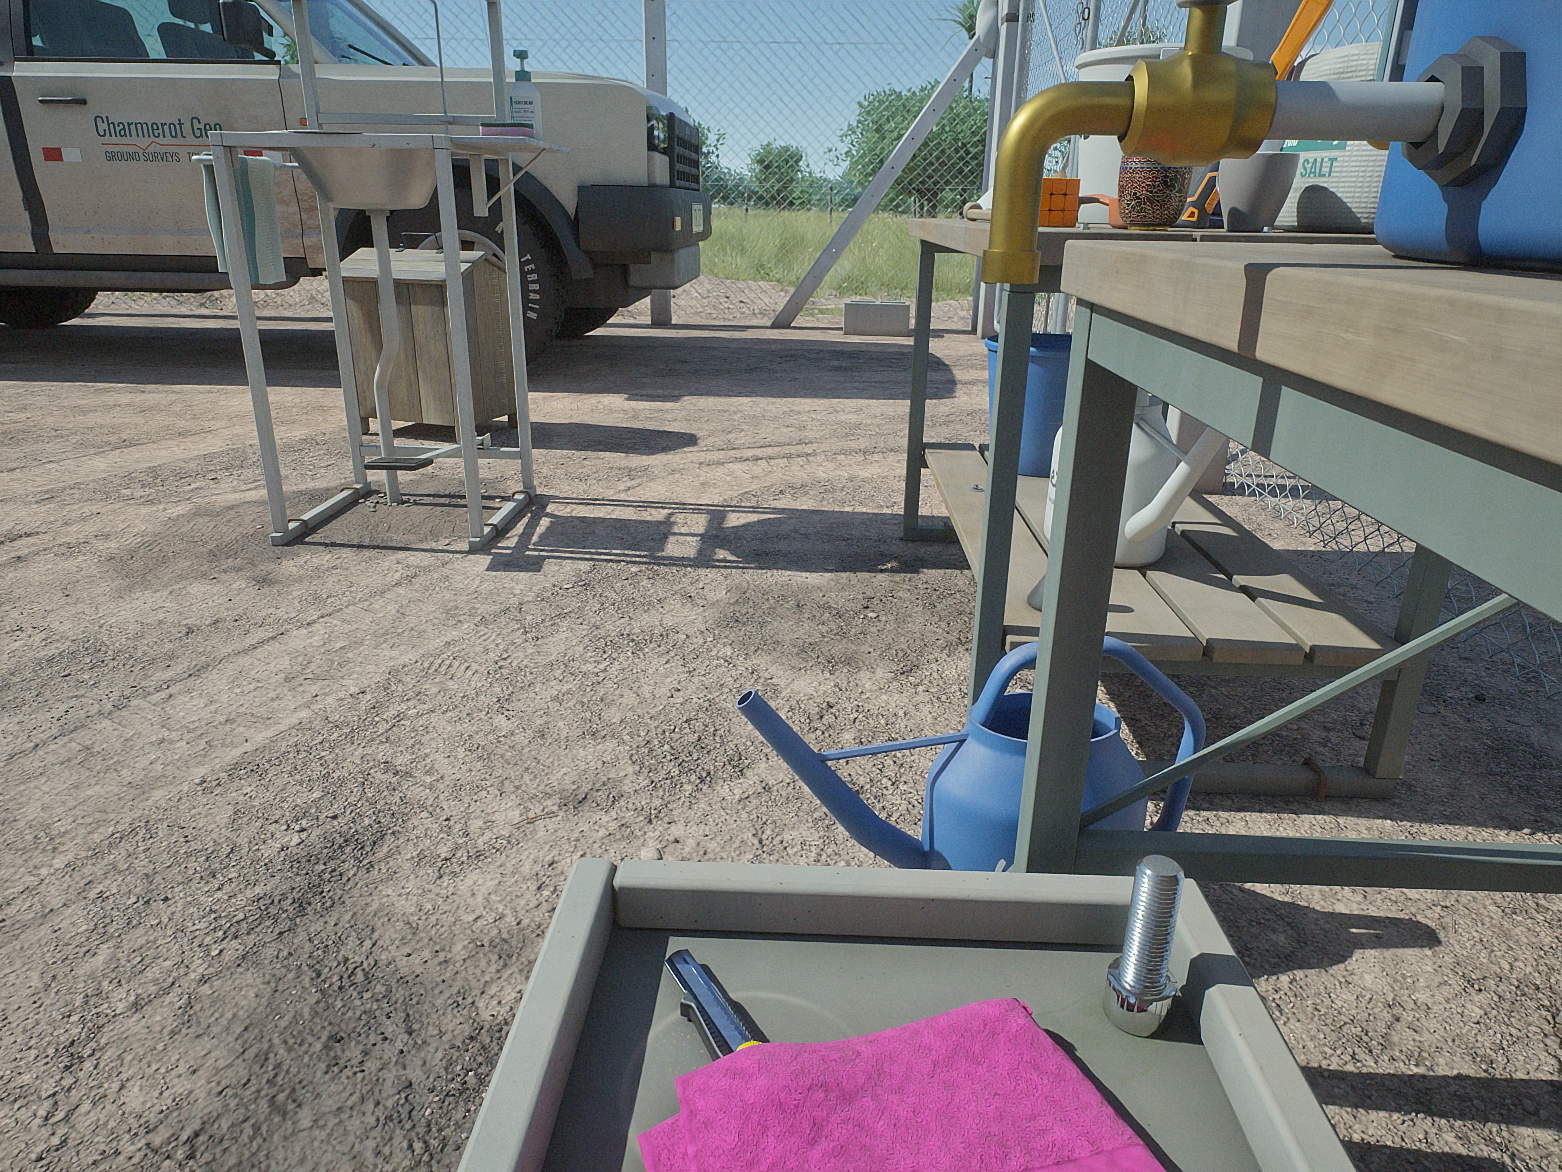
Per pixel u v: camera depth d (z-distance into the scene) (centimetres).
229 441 319.6
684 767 138.4
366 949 103.8
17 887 112.2
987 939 76.3
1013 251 39.6
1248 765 135.3
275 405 376.4
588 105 386.8
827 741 145.7
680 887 75.9
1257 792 133.8
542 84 383.2
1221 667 128.2
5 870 115.0
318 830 123.3
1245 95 36.9
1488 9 38.0
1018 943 76.6
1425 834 126.0
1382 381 30.9
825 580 208.7
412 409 321.3
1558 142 34.7
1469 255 39.5
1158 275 51.5
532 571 210.9
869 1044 63.3
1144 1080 64.7
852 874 76.9
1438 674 170.2
